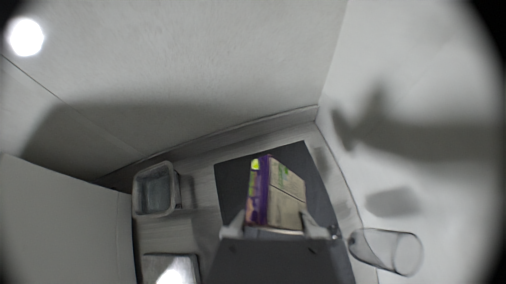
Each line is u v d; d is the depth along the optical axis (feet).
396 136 0.487
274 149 1.302
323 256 0.210
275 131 1.388
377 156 0.655
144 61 0.528
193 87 0.783
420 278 0.316
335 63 0.747
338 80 0.796
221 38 0.555
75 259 0.479
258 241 0.279
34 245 0.270
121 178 1.423
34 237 0.286
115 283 0.675
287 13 0.477
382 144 0.596
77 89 0.453
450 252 0.204
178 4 0.358
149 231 1.140
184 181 1.317
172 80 0.691
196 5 0.384
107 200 0.955
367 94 0.598
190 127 1.107
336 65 0.747
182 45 0.532
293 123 1.331
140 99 0.716
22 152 0.477
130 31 0.376
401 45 0.293
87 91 0.498
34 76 0.249
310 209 1.023
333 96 0.925
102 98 0.584
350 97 0.748
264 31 0.559
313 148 1.242
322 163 1.167
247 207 0.399
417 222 0.395
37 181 0.391
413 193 0.424
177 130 1.091
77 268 0.463
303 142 1.283
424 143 0.341
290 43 0.638
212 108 0.990
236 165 1.296
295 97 1.072
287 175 0.484
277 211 0.374
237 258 0.239
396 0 0.206
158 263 0.894
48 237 0.367
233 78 0.802
